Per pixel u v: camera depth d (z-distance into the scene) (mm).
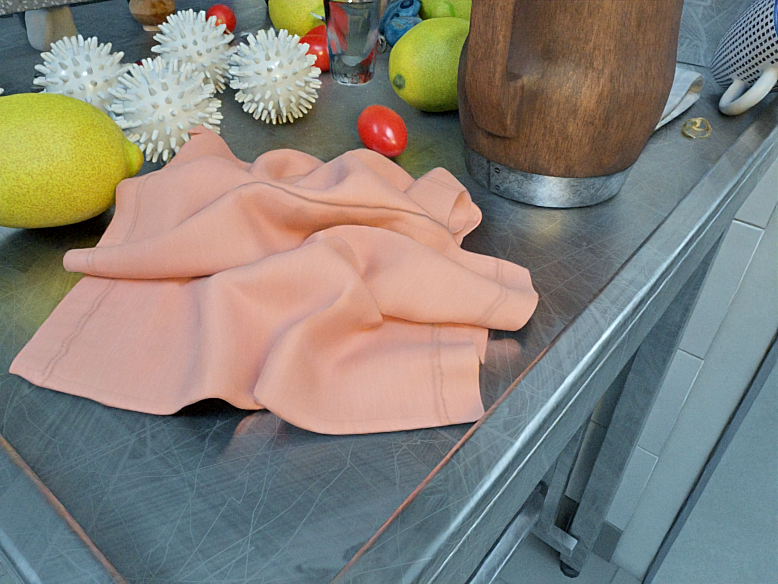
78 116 320
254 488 217
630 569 1088
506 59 314
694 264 390
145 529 204
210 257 288
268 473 223
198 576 191
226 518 208
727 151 427
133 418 241
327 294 257
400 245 287
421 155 443
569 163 359
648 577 1053
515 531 968
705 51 626
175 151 393
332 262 257
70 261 305
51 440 232
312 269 257
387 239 293
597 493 939
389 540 186
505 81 321
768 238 695
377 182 302
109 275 304
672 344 741
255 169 370
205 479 220
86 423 239
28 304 296
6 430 235
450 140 466
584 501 966
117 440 232
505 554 936
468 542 208
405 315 279
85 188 322
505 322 282
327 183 353
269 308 264
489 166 387
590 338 263
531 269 332
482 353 275
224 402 249
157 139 386
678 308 715
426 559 182
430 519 192
